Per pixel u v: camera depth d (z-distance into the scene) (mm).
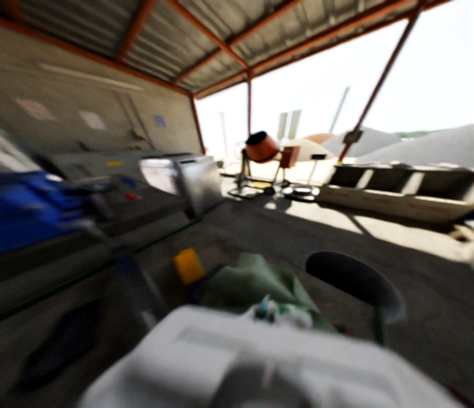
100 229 364
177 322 113
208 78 2438
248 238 1301
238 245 422
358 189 1628
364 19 1255
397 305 463
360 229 1360
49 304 281
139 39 1637
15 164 1347
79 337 224
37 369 185
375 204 1610
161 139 2988
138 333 230
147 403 65
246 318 137
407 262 977
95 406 62
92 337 222
